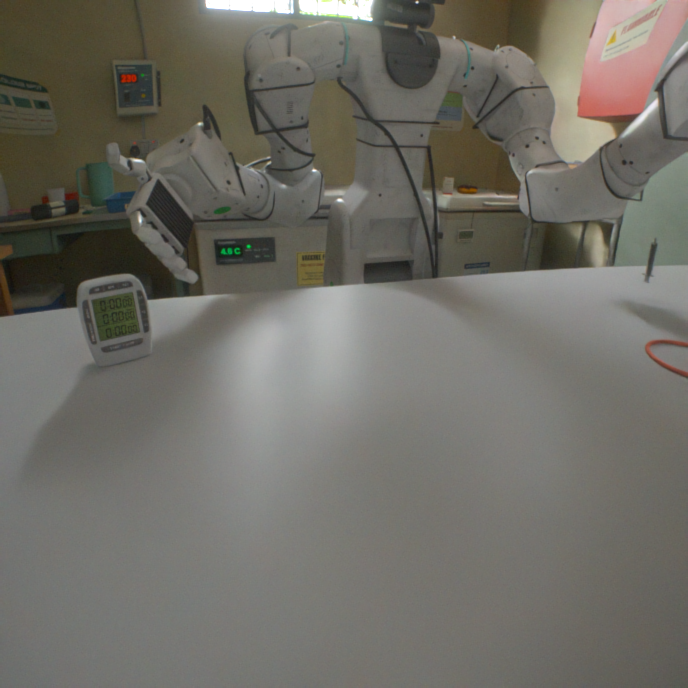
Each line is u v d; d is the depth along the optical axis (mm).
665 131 477
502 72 730
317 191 922
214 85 2058
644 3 1516
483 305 622
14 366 422
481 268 2167
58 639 176
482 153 2655
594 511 254
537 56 2196
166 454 302
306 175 894
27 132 1866
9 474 271
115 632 179
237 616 193
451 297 657
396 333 518
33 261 2105
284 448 310
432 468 293
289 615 195
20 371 412
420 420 346
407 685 164
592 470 290
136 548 226
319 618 194
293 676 167
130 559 219
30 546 219
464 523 249
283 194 835
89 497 259
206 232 1636
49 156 1935
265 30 681
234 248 1685
